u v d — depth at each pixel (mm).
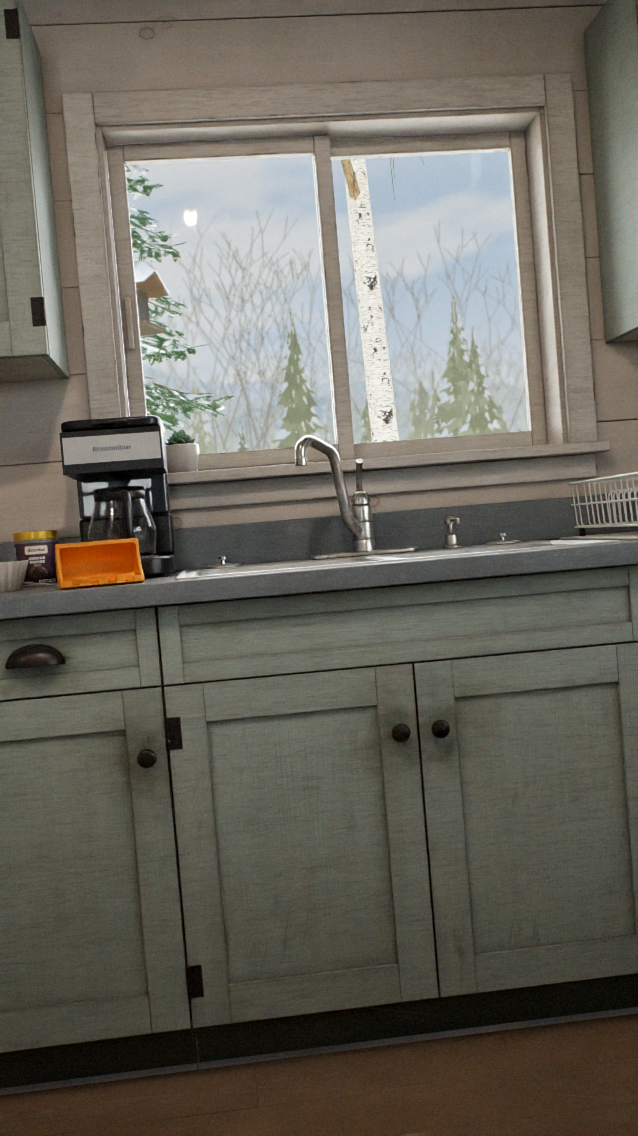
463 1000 2028
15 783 1879
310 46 2485
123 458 2127
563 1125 1706
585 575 1962
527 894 1975
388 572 1891
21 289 2122
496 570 1910
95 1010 1896
